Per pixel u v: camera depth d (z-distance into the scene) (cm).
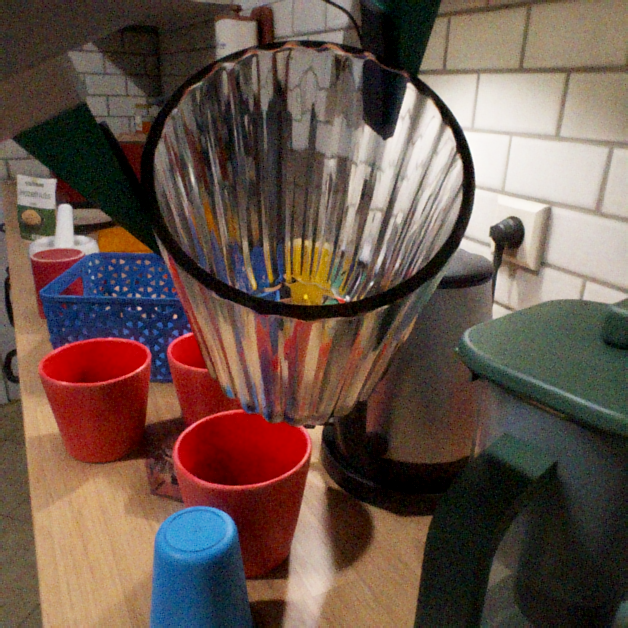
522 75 74.2
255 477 51.5
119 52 223.8
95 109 226.4
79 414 55.3
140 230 12.8
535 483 22.6
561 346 26.2
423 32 12.8
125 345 63.2
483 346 26.0
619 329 25.8
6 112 9.0
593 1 64.2
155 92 234.1
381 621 42.2
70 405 54.9
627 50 61.6
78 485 55.4
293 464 48.8
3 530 176.5
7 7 6.7
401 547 49.1
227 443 50.3
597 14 64.0
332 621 42.1
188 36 193.5
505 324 28.6
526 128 74.8
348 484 54.9
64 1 6.9
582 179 68.5
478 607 22.7
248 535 42.9
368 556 48.1
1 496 190.8
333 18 112.2
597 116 65.7
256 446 50.8
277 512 42.9
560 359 24.9
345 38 109.5
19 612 149.5
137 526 50.6
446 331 49.2
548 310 30.6
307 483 56.7
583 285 70.6
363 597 44.2
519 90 74.9
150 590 44.2
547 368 24.1
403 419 51.3
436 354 49.5
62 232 106.2
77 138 10.2
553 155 71.6
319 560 47.5
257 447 50.8
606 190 66.0
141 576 45.4
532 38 72.0
